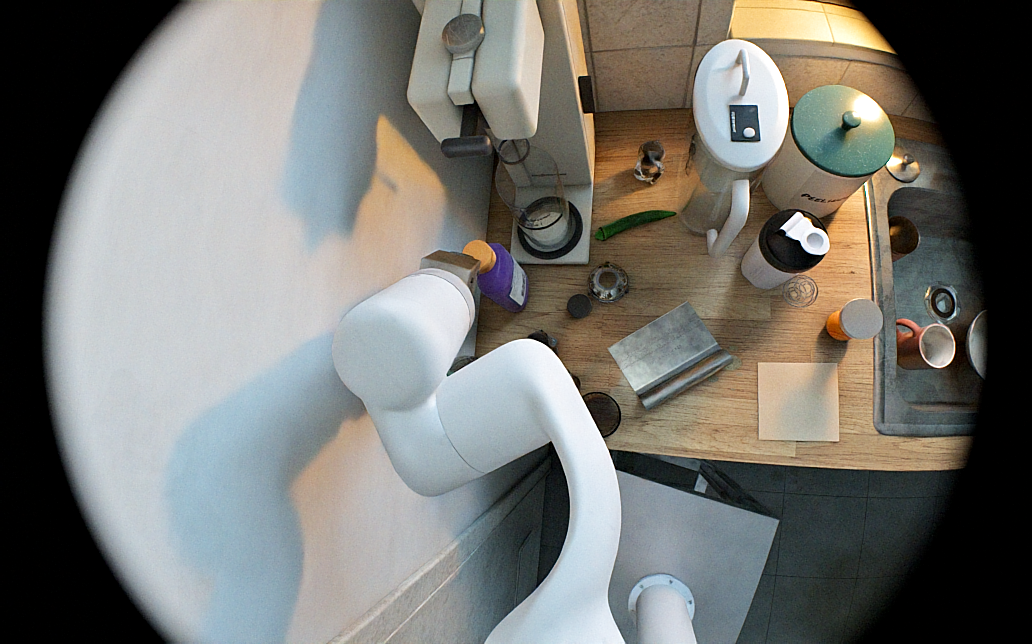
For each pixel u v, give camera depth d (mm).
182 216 230
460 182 639
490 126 360
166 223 220
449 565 630
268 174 292
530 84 337
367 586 438
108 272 189
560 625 203
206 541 250
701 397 629
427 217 541
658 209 688
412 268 510
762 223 641
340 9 343
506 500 947
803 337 602
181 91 216
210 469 256
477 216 718
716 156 439
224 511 265
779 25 508
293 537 331
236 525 275
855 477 1279
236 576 272
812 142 492
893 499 1230
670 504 760
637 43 565
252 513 289
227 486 269
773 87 424
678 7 491
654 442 637
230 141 257
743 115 427
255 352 292
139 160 199
